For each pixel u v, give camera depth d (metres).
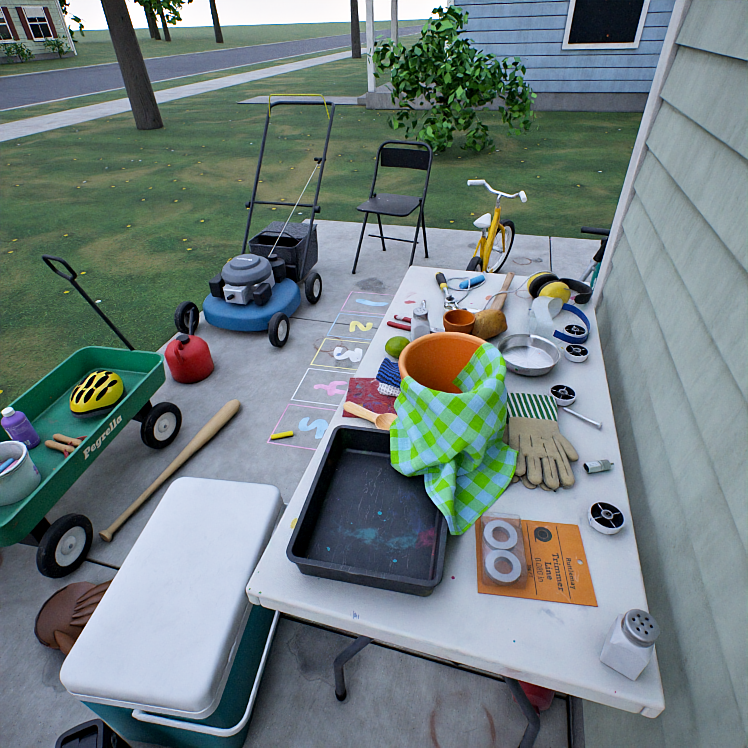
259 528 1.234
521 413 0.999
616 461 0.917
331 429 1.010
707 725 0.598
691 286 0.847
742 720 0.544
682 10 1.123
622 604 0.697
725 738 0.563
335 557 0.766
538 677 0.636
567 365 1.168
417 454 0.857
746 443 0.614
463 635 0.668
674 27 1.157
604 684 0.615
